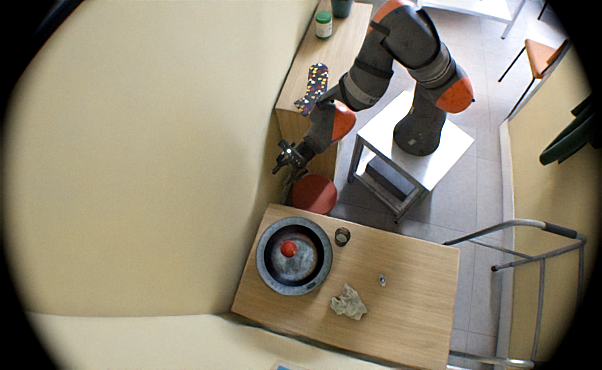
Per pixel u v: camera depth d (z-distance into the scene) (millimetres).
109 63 388
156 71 493
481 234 1124
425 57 638
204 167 752
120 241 499
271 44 1010
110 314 500
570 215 1094
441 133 1233
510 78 2191
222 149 831
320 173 1642
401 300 1053
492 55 2320
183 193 680
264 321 1056
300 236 1185
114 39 384
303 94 1196
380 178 1646
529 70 2226
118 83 416
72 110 348
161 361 386
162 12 463
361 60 766
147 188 547
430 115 1114
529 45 1716
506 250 1219
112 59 392
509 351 1263
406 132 1237
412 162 1272
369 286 1085
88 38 340
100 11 343
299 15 1248
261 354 649
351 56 1278
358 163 1639
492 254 1598
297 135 1331
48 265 351
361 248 1151
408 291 1065
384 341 995
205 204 804
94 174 412
